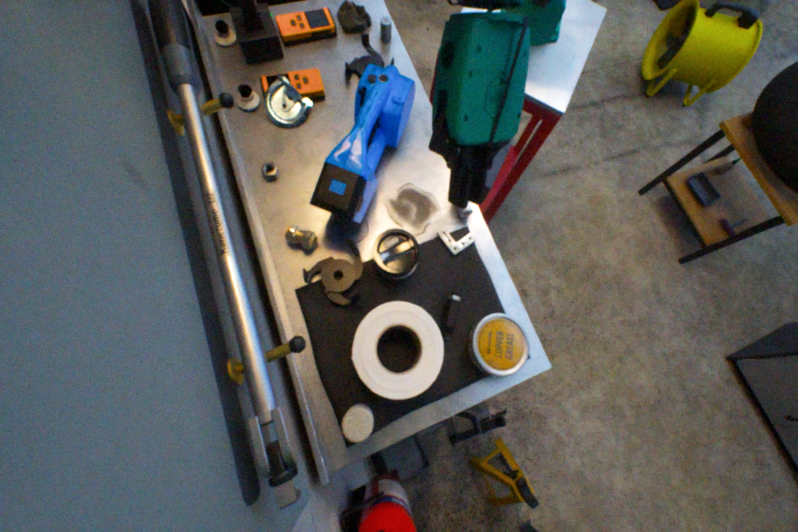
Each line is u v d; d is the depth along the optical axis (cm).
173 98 32.6
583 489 137.8
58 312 11.8
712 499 143.0
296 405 53.6
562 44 92.0
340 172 53.4
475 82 29.8
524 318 63.6
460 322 61.6
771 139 120.5
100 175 16.9
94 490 10.9
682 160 157.4
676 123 202.4
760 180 131.2
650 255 173.7
